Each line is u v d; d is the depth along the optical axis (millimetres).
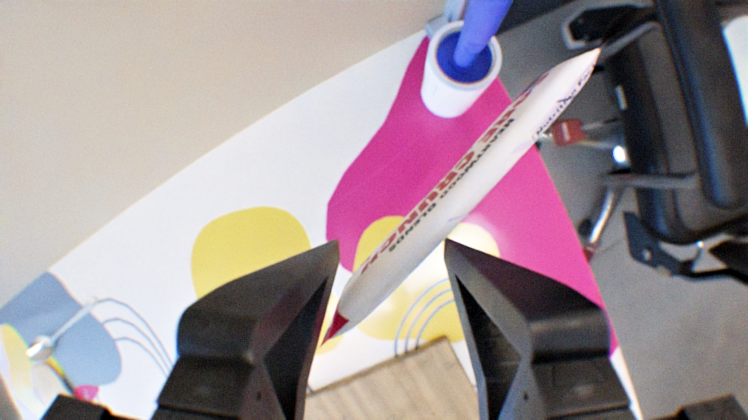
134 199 345
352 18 242
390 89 331
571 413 56
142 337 366
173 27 153
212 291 84
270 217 346
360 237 340
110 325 369
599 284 1021
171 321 361
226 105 271
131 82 172
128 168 269
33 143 159
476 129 327
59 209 252
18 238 246
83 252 367
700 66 284
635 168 566
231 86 246
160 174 326
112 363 373
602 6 801
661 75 494
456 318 338
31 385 391
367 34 280
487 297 93
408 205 336
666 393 1017
